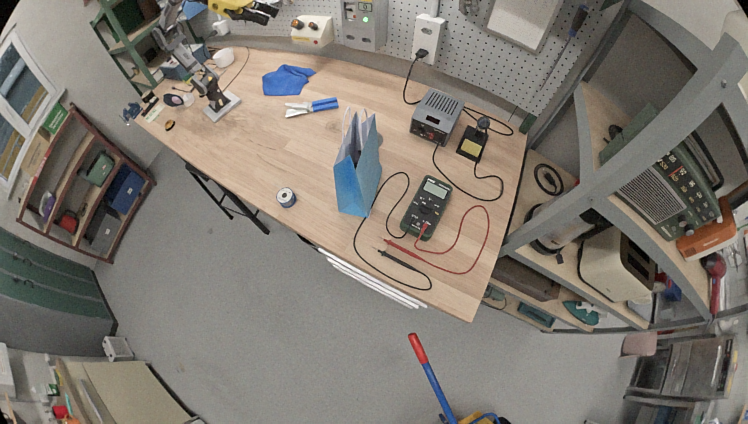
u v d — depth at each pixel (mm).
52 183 651
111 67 833
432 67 684
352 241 572
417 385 1186
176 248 1450
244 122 722
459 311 513
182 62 518
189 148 688
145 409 657
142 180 1519
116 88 998
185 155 677
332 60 855
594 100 403
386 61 796
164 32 387
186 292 1334
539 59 462
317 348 1260
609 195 282
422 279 541
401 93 770
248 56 903
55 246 770
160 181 1679
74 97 609
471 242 575
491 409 1103
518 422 1045
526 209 678
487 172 653
